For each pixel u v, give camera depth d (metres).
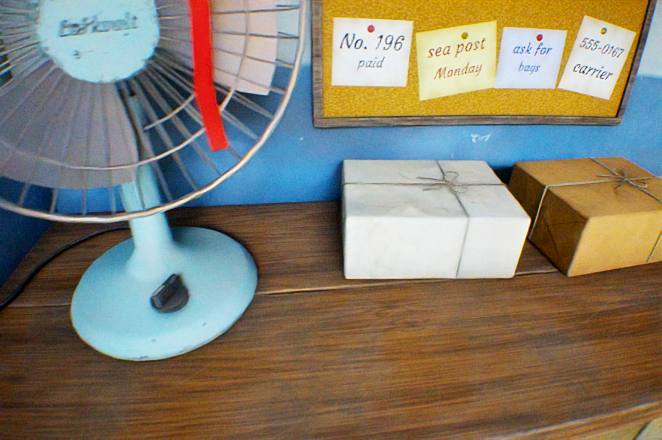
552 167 0.508
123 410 0.292
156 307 0.336
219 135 0.265
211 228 0.514
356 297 0.409
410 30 0.469
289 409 0.301
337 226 0.524
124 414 0.289
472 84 0.515
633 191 0.456
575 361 0.341
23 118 0.235
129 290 0.357
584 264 0.435
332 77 0.487
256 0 0.282
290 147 0.540
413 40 0.477
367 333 0.368
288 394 0.312
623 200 0.435
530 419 0.294
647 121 0.591
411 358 0.345
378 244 0.407
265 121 0.516
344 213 0.405
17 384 0.302
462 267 0.427
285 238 0.498
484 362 0.342
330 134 0.537
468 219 0.393
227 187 0.559
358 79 0.493
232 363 0.336
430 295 0.414
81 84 0.217
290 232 0.510
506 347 0.356
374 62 0.484
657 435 0.371
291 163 0.552
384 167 0.494
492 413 0.300
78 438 0.269
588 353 0.349
